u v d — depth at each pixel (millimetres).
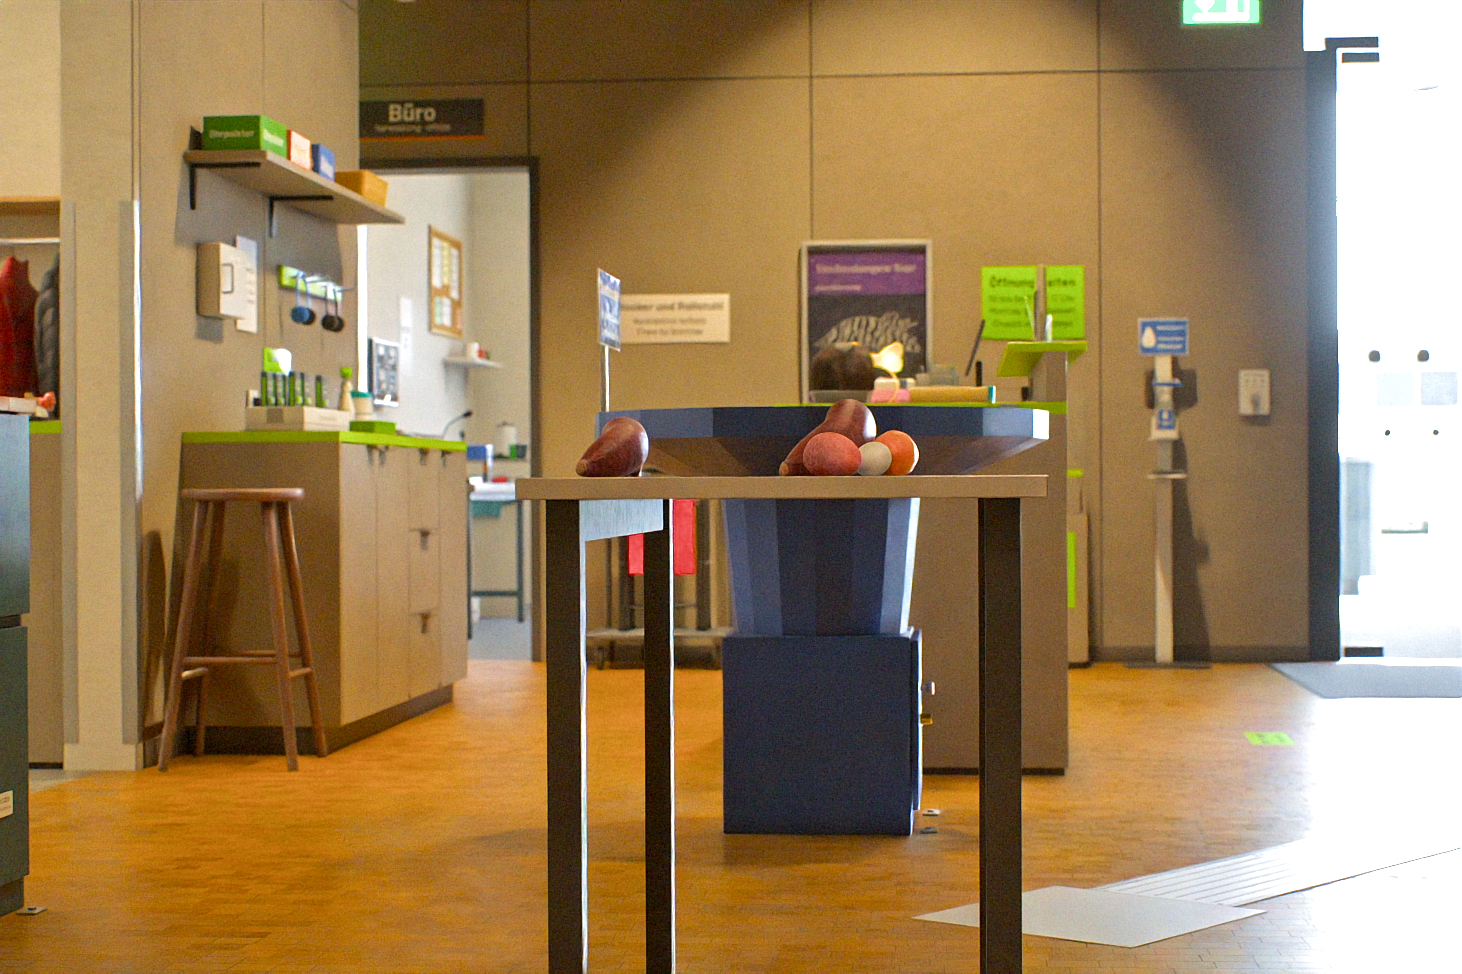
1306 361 10326
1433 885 4575
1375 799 5831
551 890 2861
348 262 8891
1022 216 10426
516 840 5239
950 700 6377
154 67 6730
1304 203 10323
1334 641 10392
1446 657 10570
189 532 6960
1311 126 10387
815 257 10499
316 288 8372
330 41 8641
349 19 8914
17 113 8953
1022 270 10422
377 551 7365
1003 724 2814
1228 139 10349
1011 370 7426
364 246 11929
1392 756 6748
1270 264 10337
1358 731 7437
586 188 10587
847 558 5305
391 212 8495
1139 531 10391
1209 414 10363
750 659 5318
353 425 7743
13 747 4324
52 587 6584
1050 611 6354
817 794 5307
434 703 8401
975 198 10443
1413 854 4950
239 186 7534
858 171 10485
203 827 5455
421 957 3933
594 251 10586
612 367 10582
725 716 5323
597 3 10579
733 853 5039
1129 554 10395
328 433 6924
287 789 6143
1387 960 3858
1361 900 4417
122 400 6563
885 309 10472
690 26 10544
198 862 4943
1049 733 6356
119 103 6561
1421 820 5449
